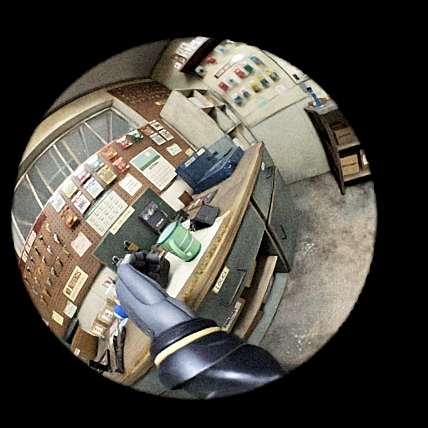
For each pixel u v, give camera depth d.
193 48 0.364
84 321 0.404
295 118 0.737
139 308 0.075
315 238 0.735
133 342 0.212
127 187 0.749
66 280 0.417
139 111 0.841
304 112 0.601
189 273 0.316
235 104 1.003
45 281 0.302
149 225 0.708
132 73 0.682
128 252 0.141
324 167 0.885
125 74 0.627
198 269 0.303
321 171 0.955
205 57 0.533
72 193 0.511
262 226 0.466
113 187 0.695
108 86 0.632
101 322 0.389
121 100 0.736
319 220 0.780
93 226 0.595
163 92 1.037
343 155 0.431
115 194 0.697
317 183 0.990
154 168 0.870
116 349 0.191
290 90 0.491
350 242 0.392
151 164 0.861
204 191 0.833
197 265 0.318
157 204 0.796
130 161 0.772
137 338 0.221
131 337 0.236
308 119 0.632
